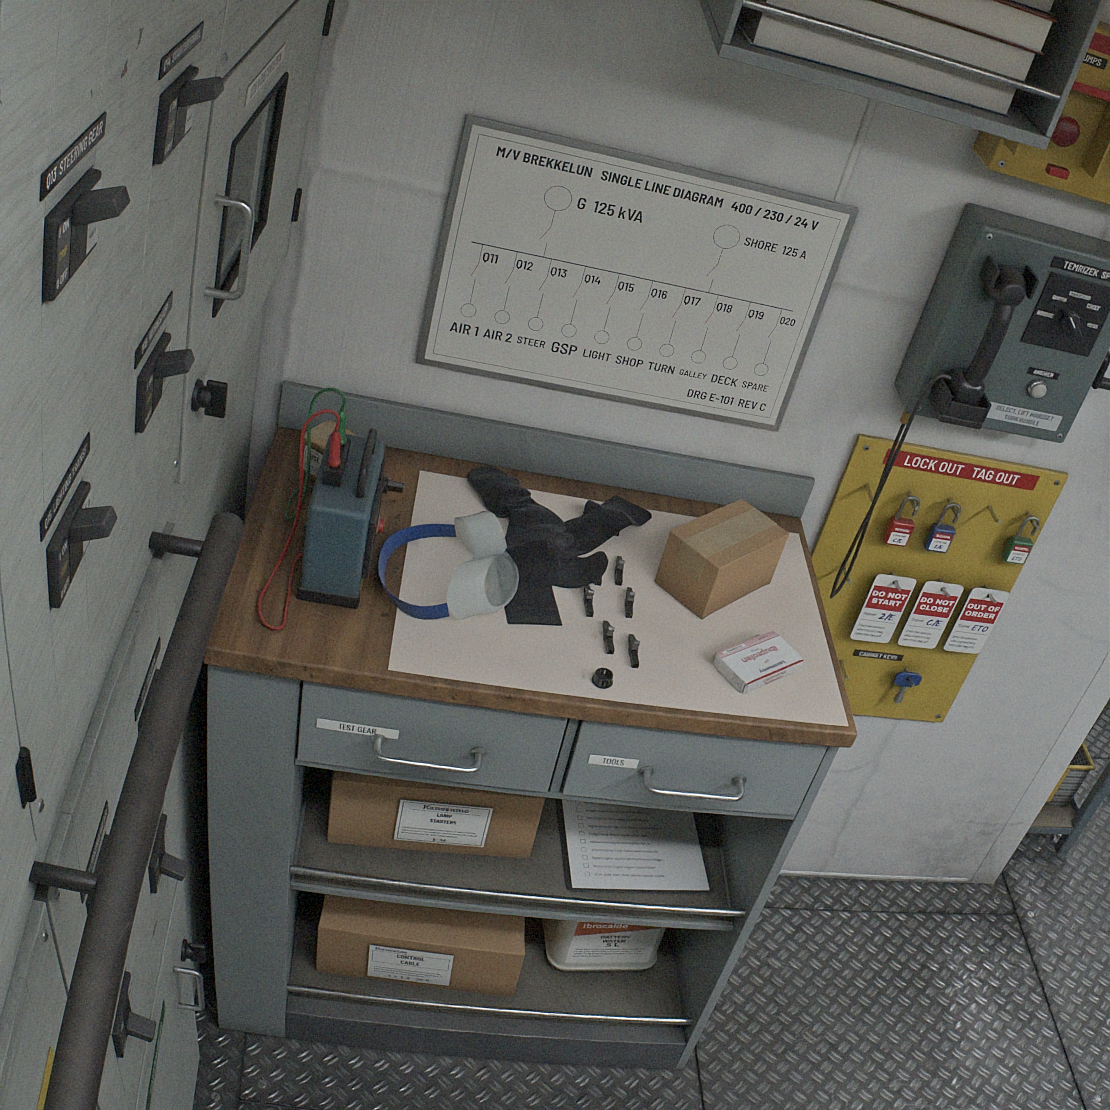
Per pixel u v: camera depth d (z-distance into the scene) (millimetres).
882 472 1851
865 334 1732
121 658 894
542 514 1633
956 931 2358
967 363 1691
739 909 1693
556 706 1364
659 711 1405
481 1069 1757
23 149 493
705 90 1500
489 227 1525
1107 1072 2145
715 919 1726
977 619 2020
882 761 2216
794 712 1481
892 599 1957
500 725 1381
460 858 1658
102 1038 593
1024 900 2491
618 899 1697
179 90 741
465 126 1451
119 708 893
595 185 1527
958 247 1645
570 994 1850
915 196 1636
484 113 1455
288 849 1436
